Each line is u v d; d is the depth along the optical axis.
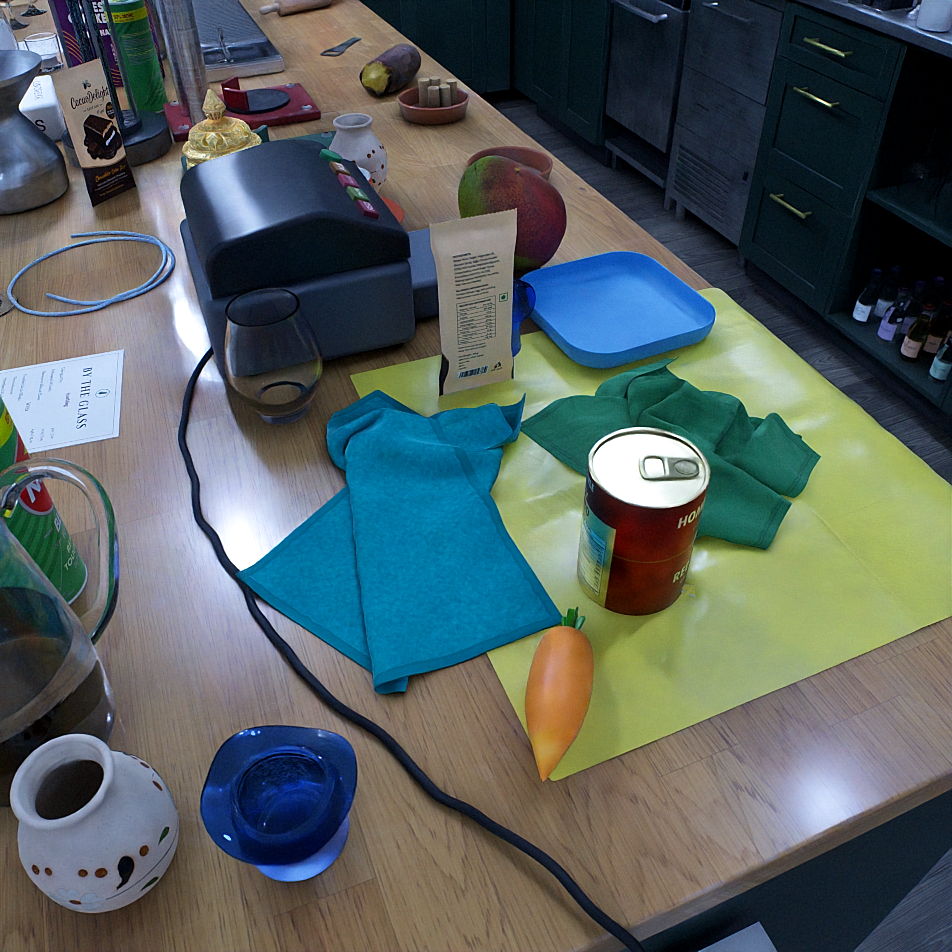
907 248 2.370
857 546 0.642
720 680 0.556
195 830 0.486
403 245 0.774
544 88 3.730
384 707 0.547
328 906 0.453
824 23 2.126
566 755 0.518
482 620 0.595
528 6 3.637
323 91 1.454
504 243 0.697
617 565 0.567
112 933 0.443
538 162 1.161
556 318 0.886
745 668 0.563
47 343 0.874
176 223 1.077
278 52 1.559
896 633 0.581
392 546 0.646
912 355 2.223
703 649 0.575
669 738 0.526
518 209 0.871
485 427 0.731
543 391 0.795
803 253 2.461
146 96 1.369
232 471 0.719
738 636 0.583
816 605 0.601
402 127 1.315
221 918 0.449
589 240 1.022
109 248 1.030
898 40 1.929
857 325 2.382
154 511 0.684
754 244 2.654
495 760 0.518
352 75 1.518
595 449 0.565
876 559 0.633
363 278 0.778
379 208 0.797
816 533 0.652
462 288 0.703
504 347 0.763
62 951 0.435
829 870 0.594
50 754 0.418
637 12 2.835
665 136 2.993
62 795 0.461
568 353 0.819
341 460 0.715
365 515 0.664
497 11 3.725
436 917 0.449
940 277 2.251
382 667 0.556
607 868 0.467
